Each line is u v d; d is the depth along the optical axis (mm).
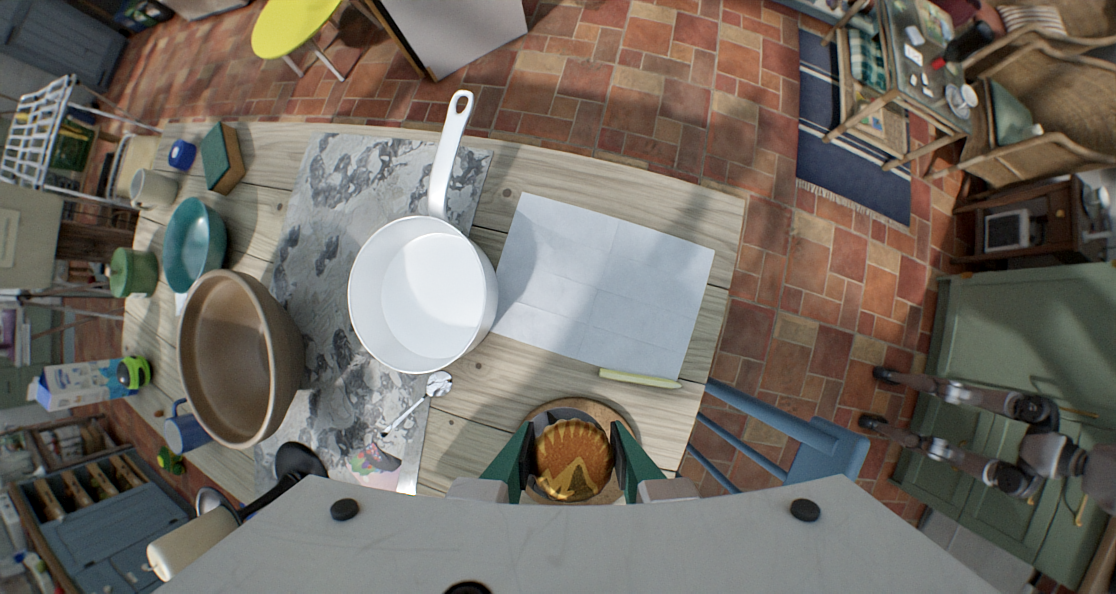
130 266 447
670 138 1184
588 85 1213
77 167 1073
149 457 1418
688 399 428
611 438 126
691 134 1178
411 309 452
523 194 450
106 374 435
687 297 430
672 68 1188
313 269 474
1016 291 664
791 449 1120
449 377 450
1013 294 675
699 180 1175
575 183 445
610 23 1211
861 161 1107
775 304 1141
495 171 454
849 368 1106
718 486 1142
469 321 445
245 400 426
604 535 51
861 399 1097
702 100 1176
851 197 1111
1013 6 561
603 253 440
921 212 1080
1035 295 588
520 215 450
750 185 1157
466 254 447
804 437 319
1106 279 350
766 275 1146
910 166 1082
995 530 517
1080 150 412
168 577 191
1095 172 469
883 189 1096
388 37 1295
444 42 1078
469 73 1254
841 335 1113
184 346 368
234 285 393
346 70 1309
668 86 1188
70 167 1028
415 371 376
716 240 429
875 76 942
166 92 1474
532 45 1235
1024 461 414
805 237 1136
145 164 966
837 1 985
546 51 1230
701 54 1179
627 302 436
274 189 488
